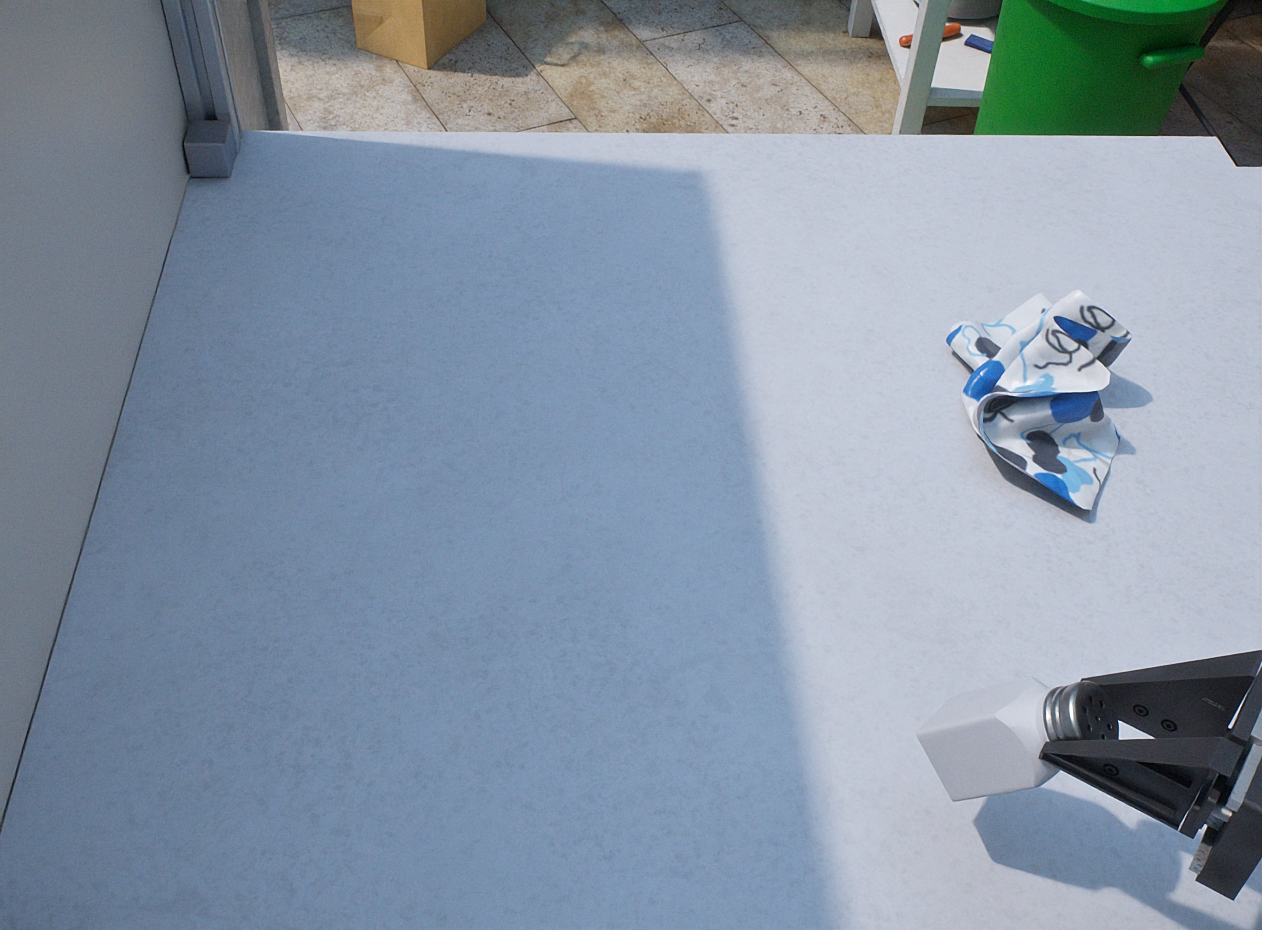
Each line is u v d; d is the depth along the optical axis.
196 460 0.957
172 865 0.744
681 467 0.976
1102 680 0.685
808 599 0.897
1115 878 0.767
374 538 0.915
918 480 0.979
